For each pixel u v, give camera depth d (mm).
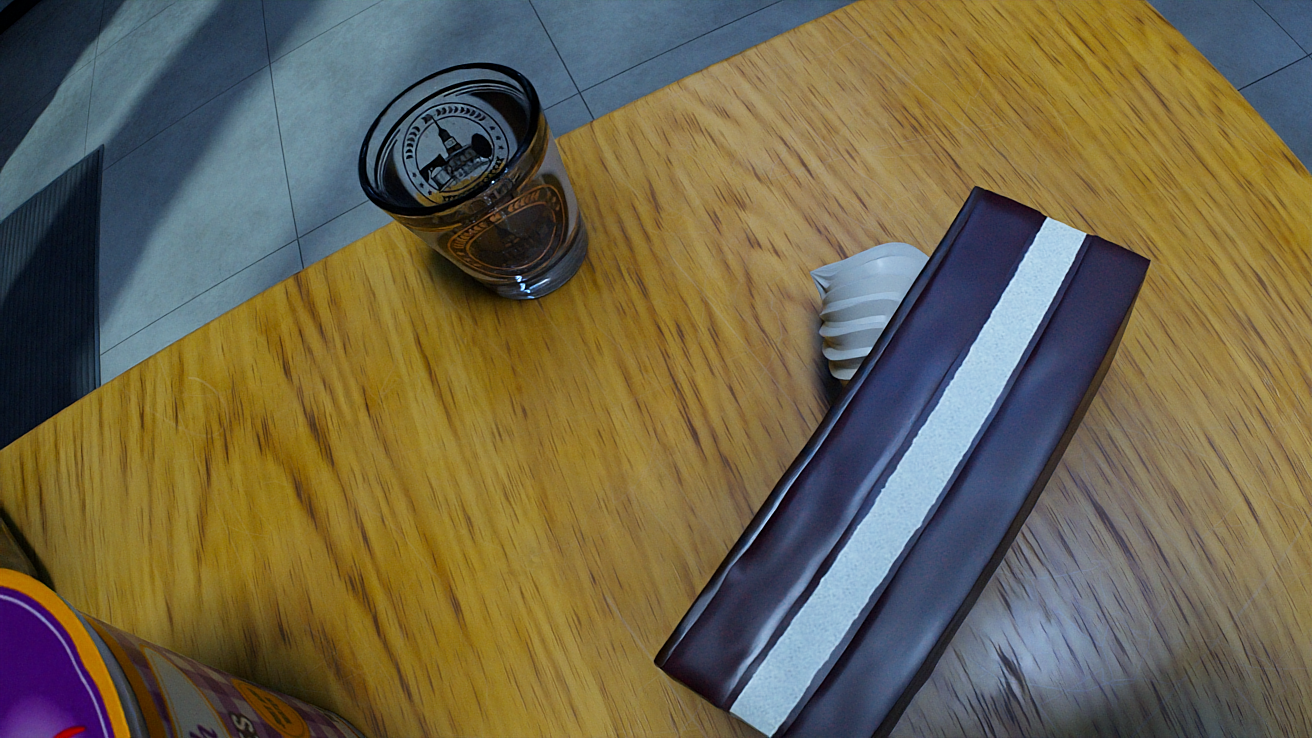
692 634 159
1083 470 199
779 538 162
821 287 208
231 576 254
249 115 1905
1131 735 169
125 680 135
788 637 154
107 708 124
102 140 2085
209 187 1834
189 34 2176
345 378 274
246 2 2150
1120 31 250
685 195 267
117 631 154
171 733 136
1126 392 204
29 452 307
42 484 297
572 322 259
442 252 239
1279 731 155
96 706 125
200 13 2210
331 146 1763
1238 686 165
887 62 269
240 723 162
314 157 1764
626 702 207
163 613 256
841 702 146
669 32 1630
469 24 1809
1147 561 185
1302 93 1200
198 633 249
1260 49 1259
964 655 190
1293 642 164
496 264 241
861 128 260
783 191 258
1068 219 228
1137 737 168
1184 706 168
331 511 254
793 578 158
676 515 225
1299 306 197
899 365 170
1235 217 213
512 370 258
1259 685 163
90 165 2044
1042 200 233
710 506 223
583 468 238
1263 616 169
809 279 243
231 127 1907
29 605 139
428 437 256
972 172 243
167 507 273
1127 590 184
